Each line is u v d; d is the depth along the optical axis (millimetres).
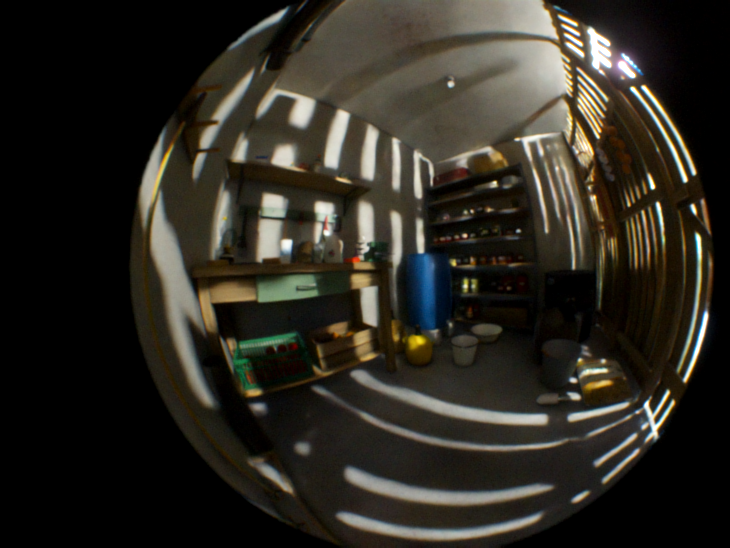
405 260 2037
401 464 365
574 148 1237
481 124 1605
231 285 421
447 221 2180
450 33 387
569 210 1491
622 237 681
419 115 1502
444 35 416
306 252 728
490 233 1898
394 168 1914
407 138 1944
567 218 1520
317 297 1189
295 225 1051
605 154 617
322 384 892
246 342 603
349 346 951
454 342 1346
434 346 1594
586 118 615
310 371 714
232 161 431
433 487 239
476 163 1898
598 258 1250
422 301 1634
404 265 2020
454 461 371
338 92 956
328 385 896
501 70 714
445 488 229
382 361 1322
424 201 2393
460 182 2138
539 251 1780
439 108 1384
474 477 265
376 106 1286
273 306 893
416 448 463
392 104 1289
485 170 1833
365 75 824
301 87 704
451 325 1852
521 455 310
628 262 635
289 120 821
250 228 760
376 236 1701
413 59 701
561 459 183
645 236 387
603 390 370
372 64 706
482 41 421
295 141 933
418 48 573
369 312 1592
